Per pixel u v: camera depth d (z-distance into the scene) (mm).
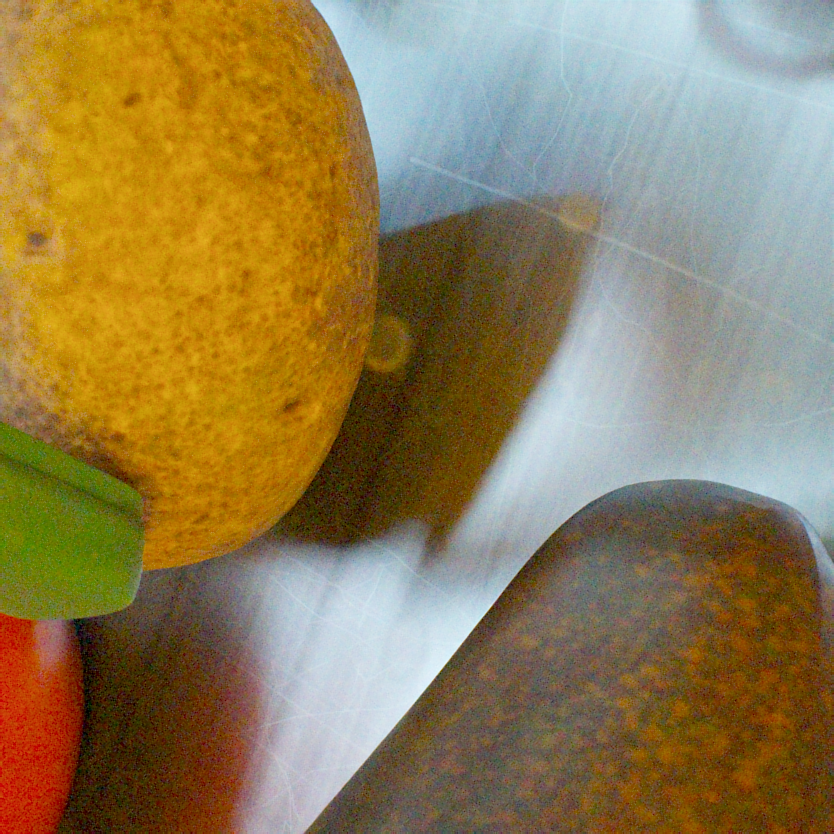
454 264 185
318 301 158
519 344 176
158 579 211
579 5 179
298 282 155
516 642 126
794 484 149
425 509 181
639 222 168
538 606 128
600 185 172
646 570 126
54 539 141
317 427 167
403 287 190
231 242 149
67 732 193
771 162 158
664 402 161
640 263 167
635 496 134
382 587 183
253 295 152
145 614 211
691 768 114
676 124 167
